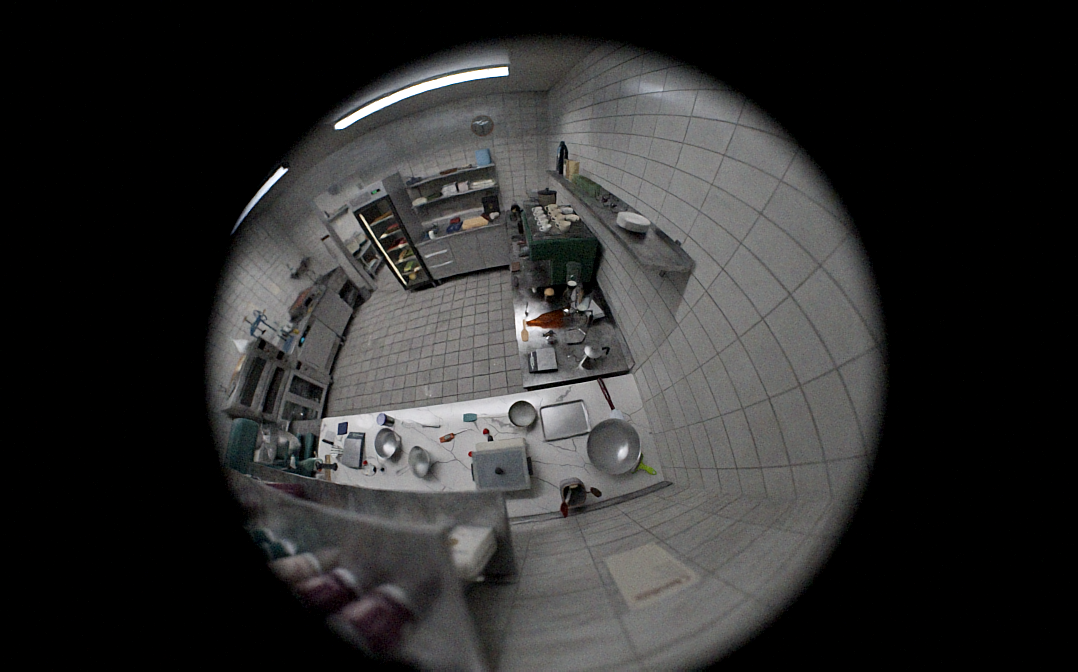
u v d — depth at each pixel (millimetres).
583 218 1338
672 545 316
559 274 1291
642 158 494
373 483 820
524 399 1080
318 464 689
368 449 914
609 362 1179
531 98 959
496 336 2343
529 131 1363
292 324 1534
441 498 402
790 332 245
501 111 1067
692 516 412
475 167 1562
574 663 82
